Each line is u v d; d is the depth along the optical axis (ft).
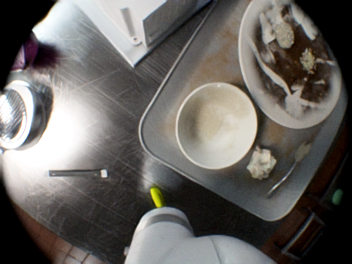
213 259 0.354
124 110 0.809
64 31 0.705
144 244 0.417
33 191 0.816
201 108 0.811
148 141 0.801
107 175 0.854
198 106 0.797
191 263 0.340
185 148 0.730
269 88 0.831
